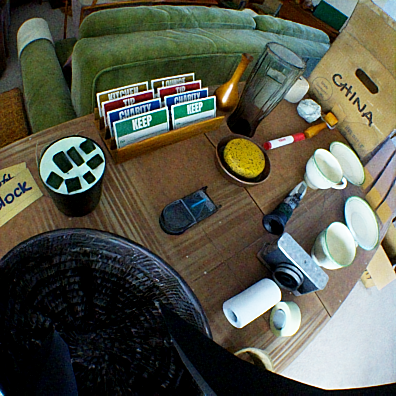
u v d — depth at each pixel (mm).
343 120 668
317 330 370
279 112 627
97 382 240
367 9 408
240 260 395
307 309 386
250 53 679
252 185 451
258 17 769
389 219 592
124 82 532
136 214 379
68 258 306
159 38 539
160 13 535
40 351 57
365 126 612
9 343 215
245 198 456
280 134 580
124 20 487
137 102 425
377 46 463
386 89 509
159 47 524
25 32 692
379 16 391
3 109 807
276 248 357
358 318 1247
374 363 1106
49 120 547
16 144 361
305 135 602
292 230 456
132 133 401
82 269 311
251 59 453
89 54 447
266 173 473
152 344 292
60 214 339
